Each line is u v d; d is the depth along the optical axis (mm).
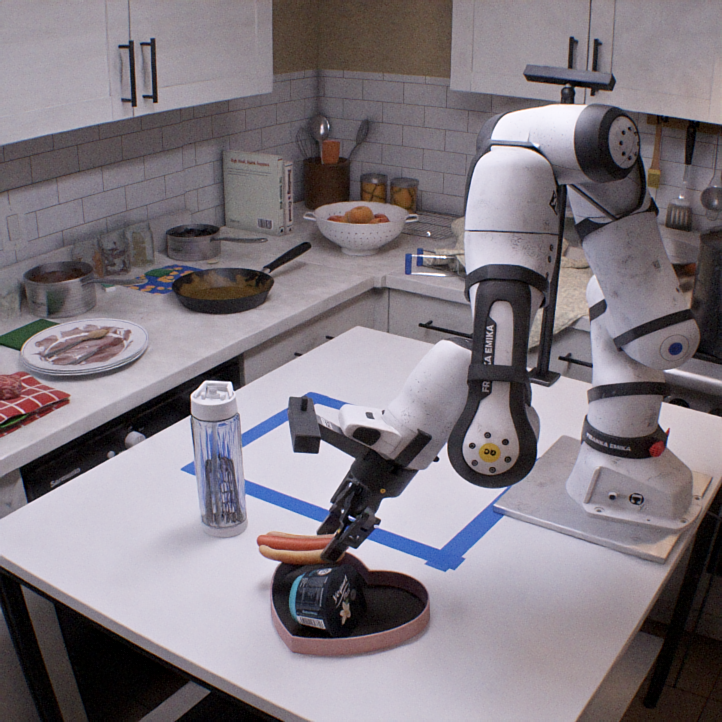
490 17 2179
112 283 1979
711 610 2027
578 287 2232
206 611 1166
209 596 1196
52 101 1675
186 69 1960
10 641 1581
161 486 1452
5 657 1577
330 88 2899
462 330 2276
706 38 1909
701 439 1610
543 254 1015
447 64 2642
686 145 2293
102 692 1850
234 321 2002
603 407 1316
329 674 1060
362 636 1085
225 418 1234
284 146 2870
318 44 2851
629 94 2068
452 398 1067
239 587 1216
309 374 1856
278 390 1786
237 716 1504
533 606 1181
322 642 1081
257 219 2642
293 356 2130
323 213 2516
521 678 1052
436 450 1104
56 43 1632
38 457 1507
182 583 1220
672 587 2064
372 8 2689
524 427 979
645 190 1119
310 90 2895
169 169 2458
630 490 1335
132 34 1780
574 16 2053
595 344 1326
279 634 1122
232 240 2362
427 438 1075
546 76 1553
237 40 2070
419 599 1191
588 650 1096
